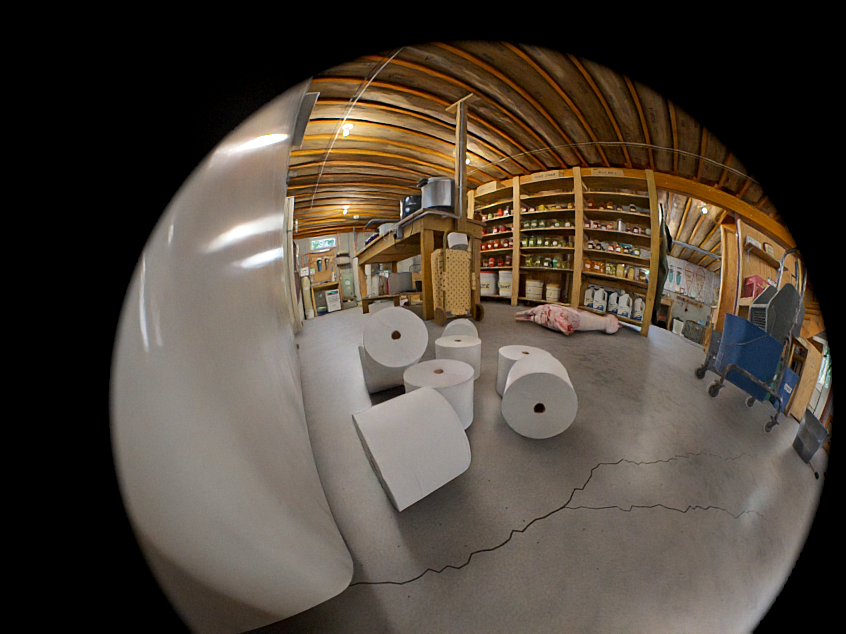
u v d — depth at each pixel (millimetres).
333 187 1456
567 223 1643
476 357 524
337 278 4124
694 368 857
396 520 218
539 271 2625
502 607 133
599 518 209
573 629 99
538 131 730
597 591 129
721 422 348
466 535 206
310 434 344
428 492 211
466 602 139
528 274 2625
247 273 84
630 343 1151
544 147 1015
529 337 996
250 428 70
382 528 206
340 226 3201
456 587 153
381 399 465
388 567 165
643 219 1060
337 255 3791
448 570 169
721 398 498
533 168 1522
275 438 108
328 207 2041
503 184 2063
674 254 2665
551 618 115
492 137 950
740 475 170
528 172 1662
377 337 337
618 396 485
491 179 2036
